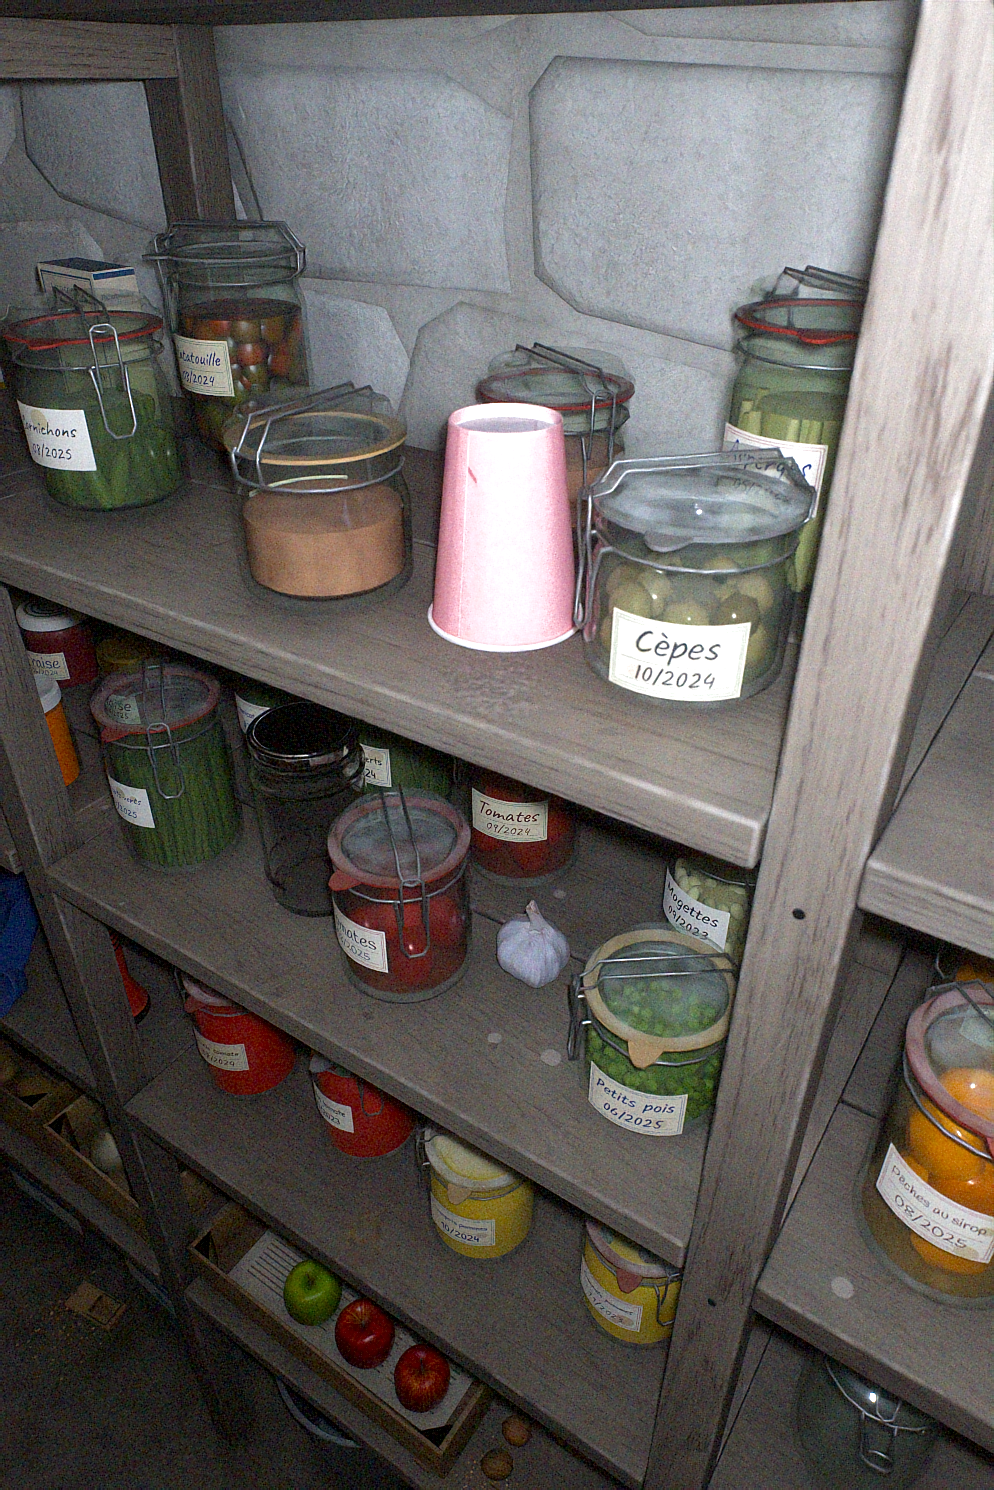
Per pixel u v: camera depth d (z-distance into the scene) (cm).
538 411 53.9
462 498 51.5
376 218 78.1
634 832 93.0
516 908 83.9
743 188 62.2
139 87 84.8
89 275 80.9
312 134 77.9
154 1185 115.4
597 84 64.2
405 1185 98.7
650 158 64.5
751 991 47.2
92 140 90.6
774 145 60.2
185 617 58.0
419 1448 107.8
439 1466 106.7
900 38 54.7
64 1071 111.5
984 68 26.7
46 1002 118.3
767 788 43.8
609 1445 79.9
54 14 64.0
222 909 83.8
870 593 35.1
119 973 100.1
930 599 34.1
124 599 60.5
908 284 30.0
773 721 48.4
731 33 59.1
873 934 76.8
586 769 45.7
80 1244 178.3
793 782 40.5
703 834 43.6
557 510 52.3
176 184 81.1
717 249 64.7
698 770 45.0
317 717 78.4
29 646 110.9
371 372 85.2
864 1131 66.1
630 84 63.1
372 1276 91.2
